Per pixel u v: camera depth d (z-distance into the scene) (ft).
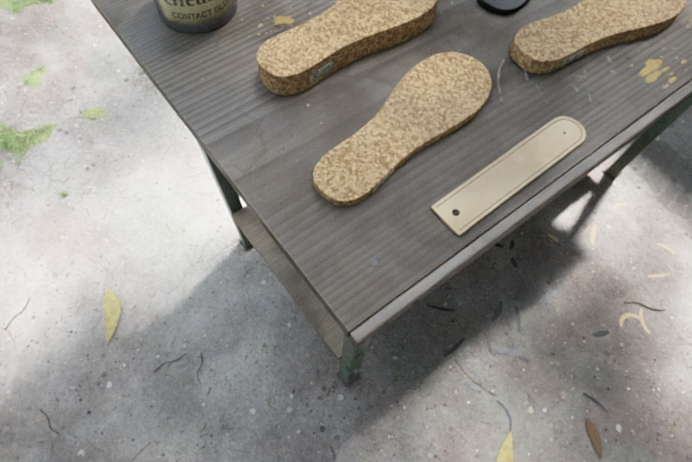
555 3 1.899
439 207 1.462
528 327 3.913
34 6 5.483
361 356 2.718
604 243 4.264
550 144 1.575
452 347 3.825
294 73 1.582
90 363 3.728
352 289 1.354
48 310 3.910
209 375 3.703
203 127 1.598
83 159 4.568
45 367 3.710
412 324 3.908
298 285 3.279
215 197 4.407
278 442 3.500
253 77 1.700
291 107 1.642
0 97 4.885
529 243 4.252
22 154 4.581
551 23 1.755
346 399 3.640
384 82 1.700
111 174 4.499
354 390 3.671
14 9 5.456
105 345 3.792
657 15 1.784
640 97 1.689
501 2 1.853
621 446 3.528
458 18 1.852
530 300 4.016
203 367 3.729
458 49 1.778
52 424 3.530
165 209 4.343
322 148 1.568
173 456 3.448
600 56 1.775
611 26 1.753
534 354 3.817
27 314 3.892
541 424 3.585
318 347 3.812
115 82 5.000
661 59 1.773
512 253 4.206
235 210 3.536
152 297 3.973
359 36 1.663
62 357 3.745
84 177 4.479
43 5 5.493
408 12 1.720
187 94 1.660
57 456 3.436
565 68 1.745
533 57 1.678
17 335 3.816
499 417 3.602
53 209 4.324
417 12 1.721
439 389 3.685
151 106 4.868
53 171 4.503
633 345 3.862
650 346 3.860
